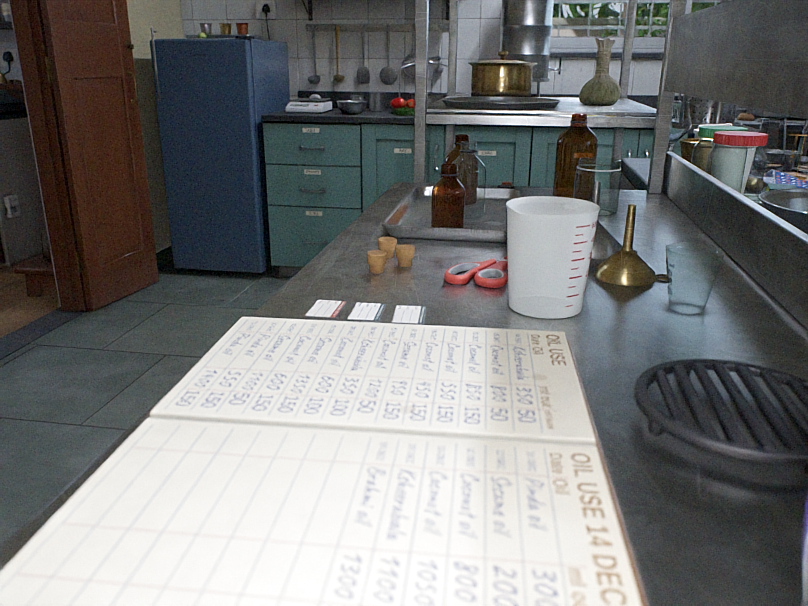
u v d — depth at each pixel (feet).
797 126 9.773
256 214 11.502
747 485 1.408
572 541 1.182
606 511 1.261
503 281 2.628
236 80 10.828
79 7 9.463
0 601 1.044
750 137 3.865
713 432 1.497
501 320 2.301
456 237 3.289
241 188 11.395
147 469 1.383
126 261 10.904
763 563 1.189
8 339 9.322
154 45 10.735
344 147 11.019
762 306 2.446
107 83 10.127
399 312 2.358
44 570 1.108
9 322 9.932
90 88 9.810
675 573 1.165
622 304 2.459
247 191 11.394
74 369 8.447
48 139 9.536
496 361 1.875
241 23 11.491
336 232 11.505
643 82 11.782
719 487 1.401
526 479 1.357
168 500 1.286
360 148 11.013
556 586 1.080
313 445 1.473
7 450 6.689
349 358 1.889
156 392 7.868
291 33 12.504
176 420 1.572
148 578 1.092
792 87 2.255
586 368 1.943
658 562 1.190
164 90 11.077
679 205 4.074
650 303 2.471
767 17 2.530
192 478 1.354
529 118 4.810
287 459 1.420
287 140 11.139
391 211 3.615
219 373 1.794
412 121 10.655
